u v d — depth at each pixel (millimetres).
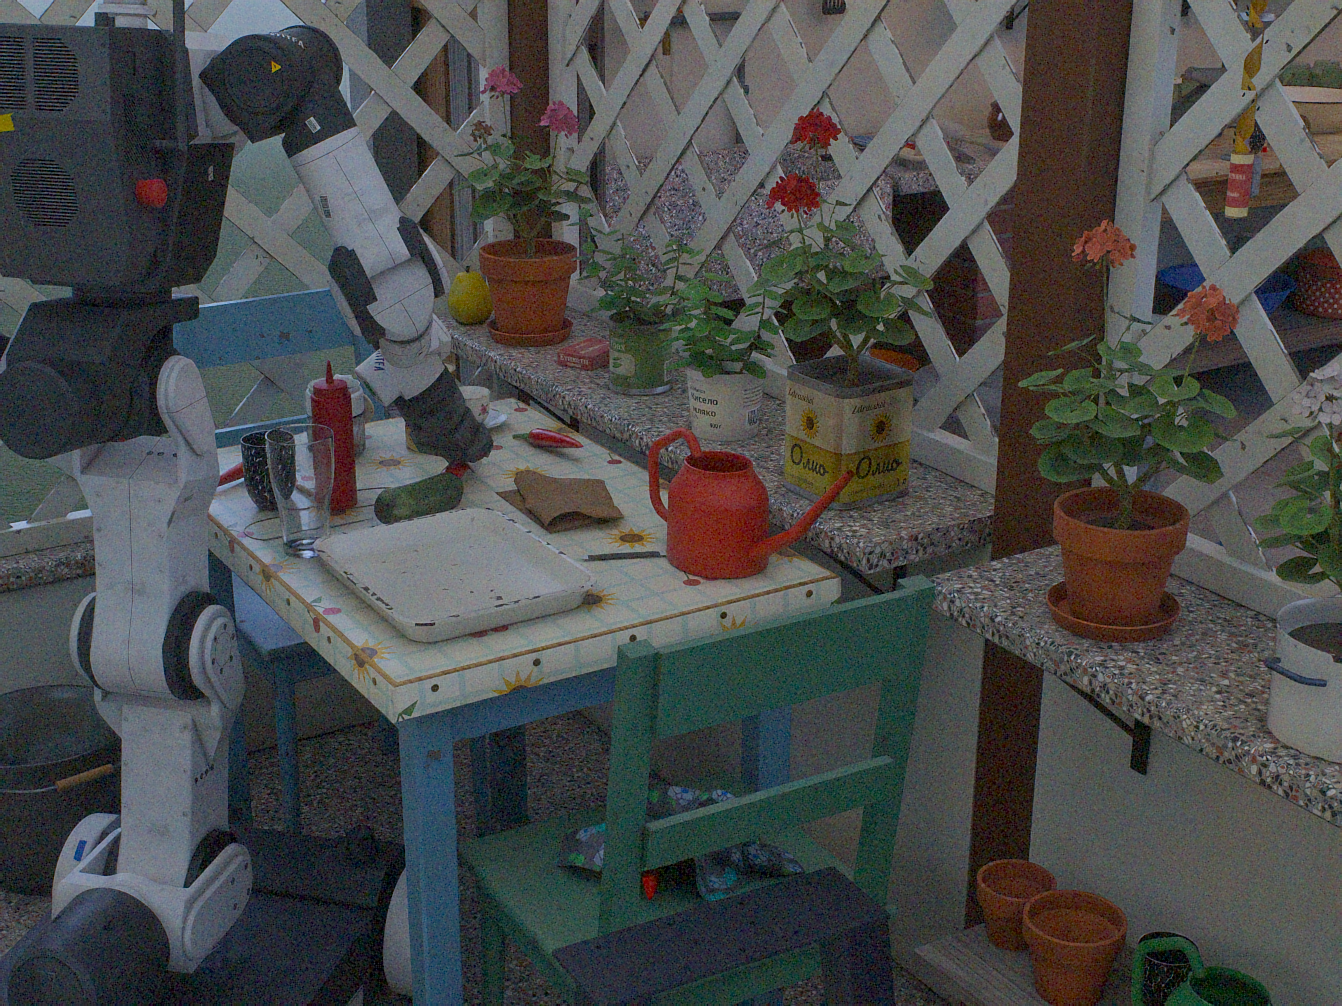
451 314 3402
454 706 2158
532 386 3114
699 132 4963
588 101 3696
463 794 3378
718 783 2494
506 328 3270
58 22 3003
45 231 2160
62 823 3006
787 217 2893
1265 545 1871
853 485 2505
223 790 2598
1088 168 2240
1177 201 2214
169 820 2517
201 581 2481
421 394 2562
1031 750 2518
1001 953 2396
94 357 2177
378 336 2302
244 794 2983
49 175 2126
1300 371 5897
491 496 2678
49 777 2957
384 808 3331
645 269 4336
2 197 2154
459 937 2317
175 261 2239
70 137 2098
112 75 2072
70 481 3240
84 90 2076
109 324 2203
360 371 2511
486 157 3469
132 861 2530
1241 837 2218
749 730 2505
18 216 2160
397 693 2115
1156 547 2078
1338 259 2034
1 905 3036
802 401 2521
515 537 2473
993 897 2369
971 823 2663
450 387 2584
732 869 2271
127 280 2182
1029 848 2562
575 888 2253
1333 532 1818
